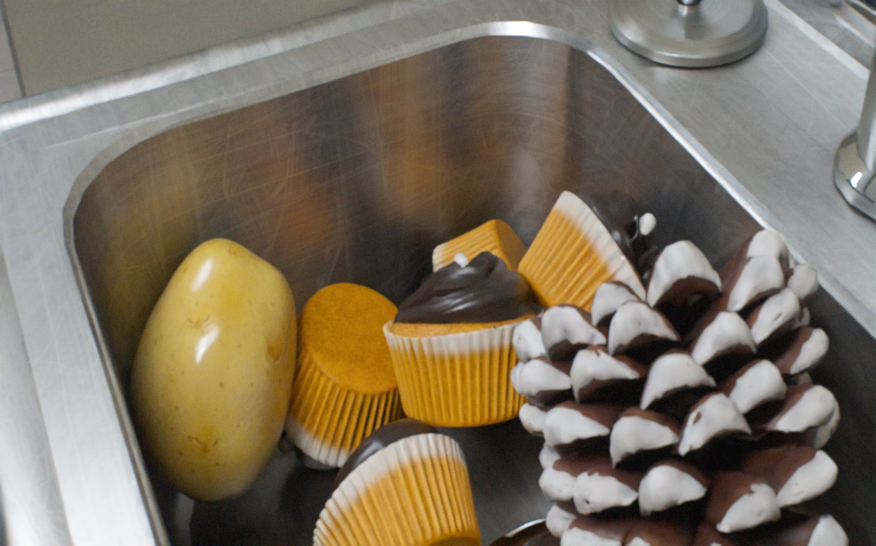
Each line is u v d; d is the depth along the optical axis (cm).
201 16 98.0
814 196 40.9
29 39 92.3
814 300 38.6
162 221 46.1
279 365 44.3
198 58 47.6
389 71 48.4
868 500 37.9
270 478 49.5
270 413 44.1
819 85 45.8
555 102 50.4
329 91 47.5
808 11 48.7
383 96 48.7
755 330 34.1
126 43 96.0
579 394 34.5
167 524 47.1
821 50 47.6
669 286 33.1
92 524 31.3
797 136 43.4
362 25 49.6
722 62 46.8
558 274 43.8
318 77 47.2
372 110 48.7
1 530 31.2
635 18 48.2
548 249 44.5
